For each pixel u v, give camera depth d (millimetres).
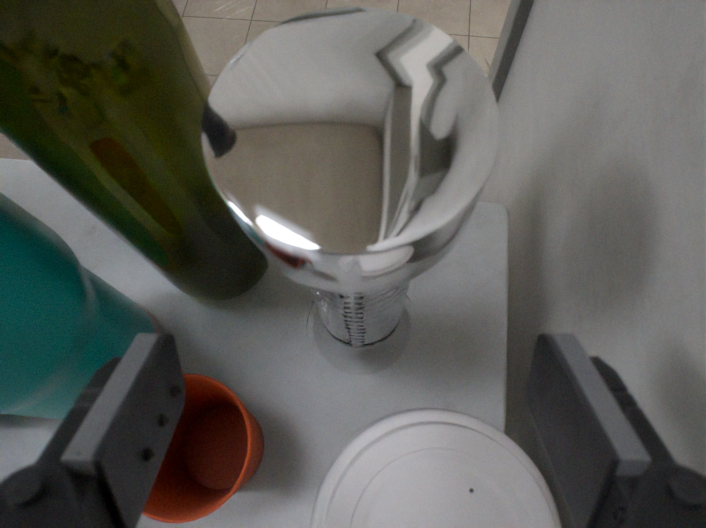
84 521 69
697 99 167
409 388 303
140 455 95
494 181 517
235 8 1395
